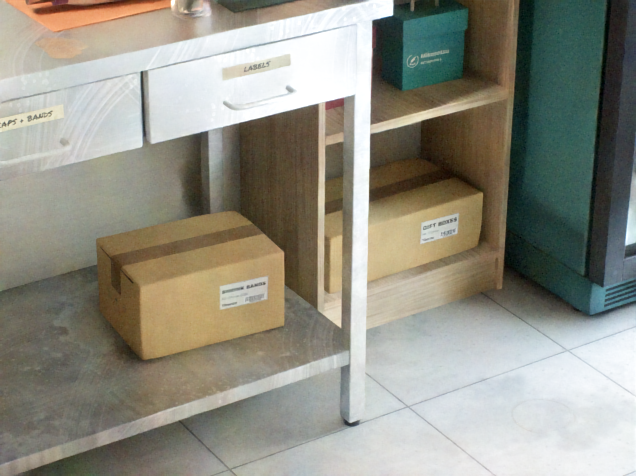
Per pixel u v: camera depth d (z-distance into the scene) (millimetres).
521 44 3660
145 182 3619
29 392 3158
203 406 3149
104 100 2763
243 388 3184
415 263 3727
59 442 3016
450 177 3824
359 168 3124
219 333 3303
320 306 3590
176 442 3322
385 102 3576
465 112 3789
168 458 3275
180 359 3261
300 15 2896
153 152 3601
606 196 3544
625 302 3734
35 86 2677
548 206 3716
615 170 3508
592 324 3722
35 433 3041
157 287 3199
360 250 3201
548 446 3314
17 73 2665
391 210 3681
